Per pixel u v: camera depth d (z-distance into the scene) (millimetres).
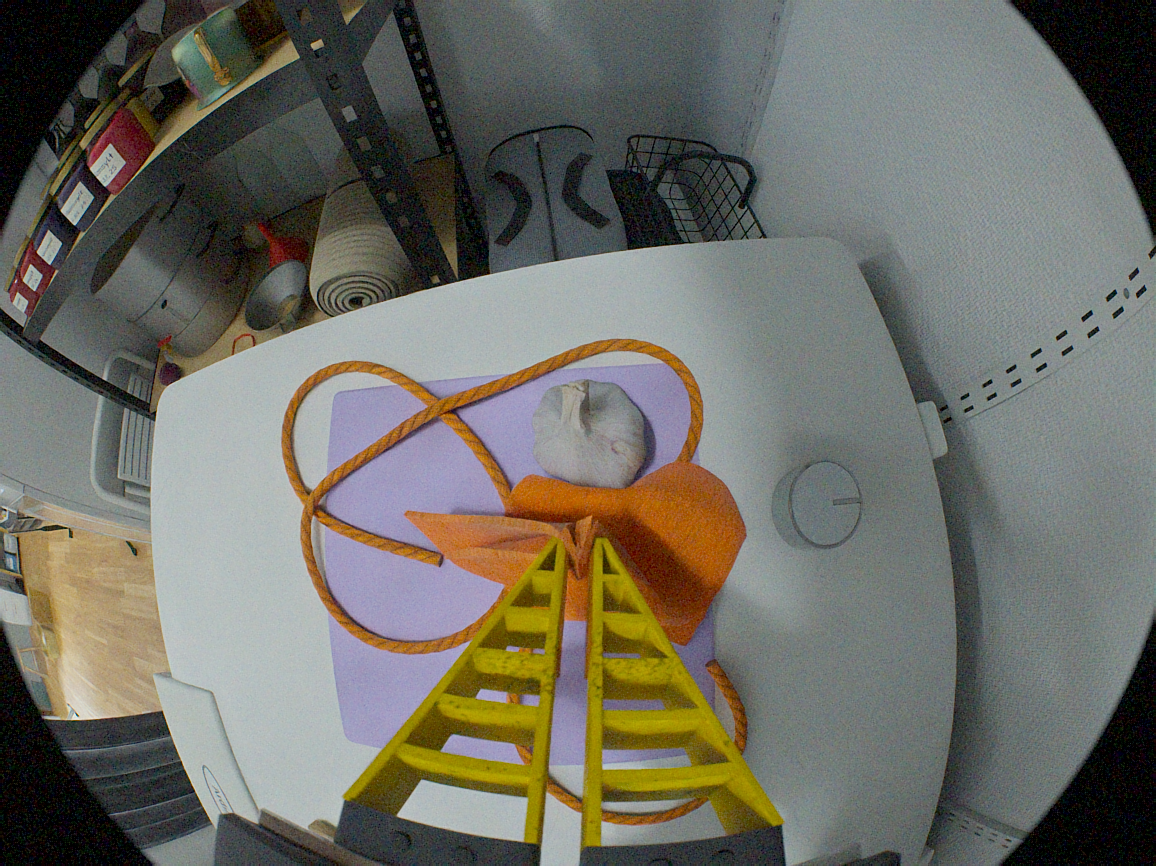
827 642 207
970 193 194
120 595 982
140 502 581
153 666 903
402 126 626
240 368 273
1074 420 140
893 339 361
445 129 652
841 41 240
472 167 777
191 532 237
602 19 480
